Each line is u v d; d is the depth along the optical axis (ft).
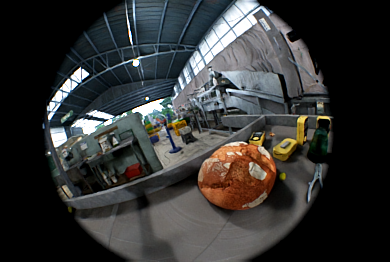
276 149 0.812
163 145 12.004
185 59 16.700
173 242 0.375
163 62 16.478
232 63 8.336
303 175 0.388
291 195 0.343
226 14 4.911
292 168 0.546
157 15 5.170
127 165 5.215
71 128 14.950
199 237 0.393
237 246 0.237
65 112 10.110
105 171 4.621
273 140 1.151
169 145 11.146
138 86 22.603
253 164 0.543
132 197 0.944
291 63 1.534
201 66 14.307
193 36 10.016
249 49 5.455
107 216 0.594
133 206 0.811
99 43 5.545
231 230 0.375
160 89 29.542
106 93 19.360
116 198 0.859
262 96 3.506
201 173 0.803
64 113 9.764
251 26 3.974
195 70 16.445
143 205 0.824
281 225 0.204
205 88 7.884
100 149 4.479
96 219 0.489
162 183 1.080
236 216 0.471
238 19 4.519
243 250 0.191
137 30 6.610
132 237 0.392
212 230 0.427
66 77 5.241
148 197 0.956
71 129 15.429
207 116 19.090
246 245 0.217
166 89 32.462
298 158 0.580
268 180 0.463
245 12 3.312
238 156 0.652
